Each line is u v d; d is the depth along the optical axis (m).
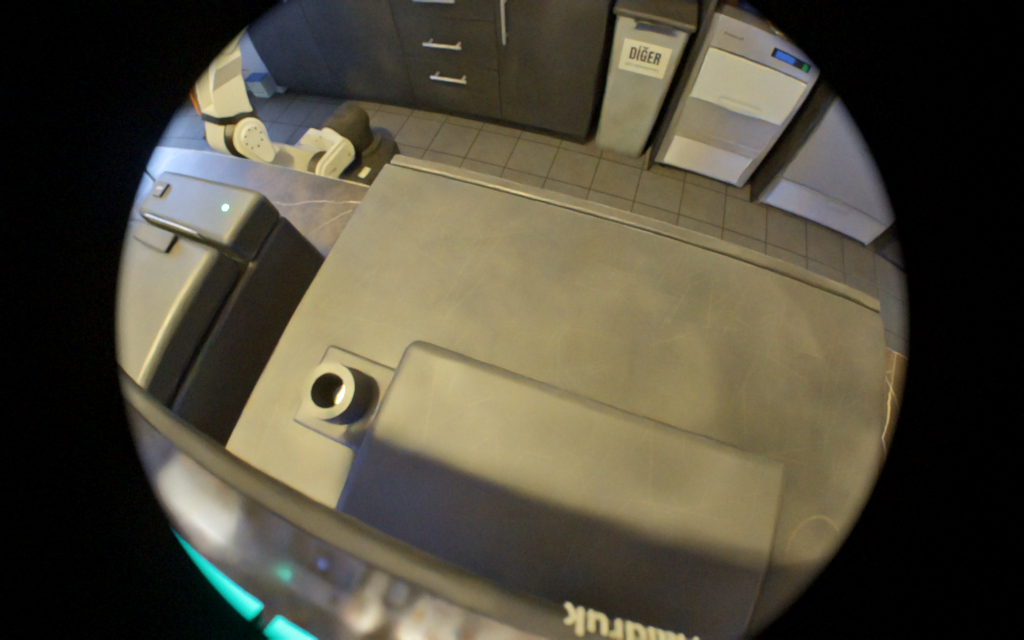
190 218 0.221
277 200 0.401
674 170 1.565
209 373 0.225
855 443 0.183
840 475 0.177
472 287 0.228
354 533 0.059
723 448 0.166
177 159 0.448
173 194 0.231
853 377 0.198
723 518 0.154
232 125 0.857
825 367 0.201
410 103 1.729
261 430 0.198
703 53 1.040
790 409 0.193
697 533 0.152
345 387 0.176
